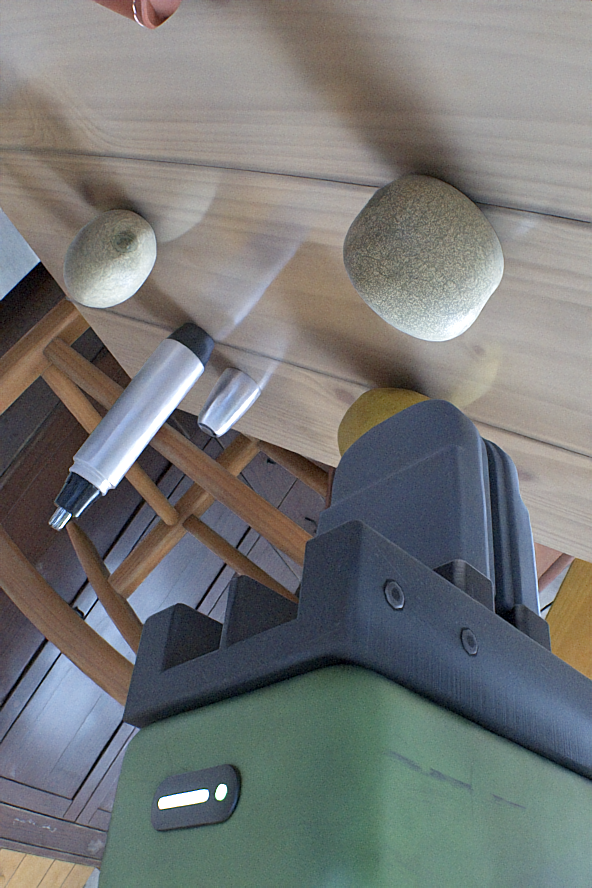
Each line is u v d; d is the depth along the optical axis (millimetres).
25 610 656
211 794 94
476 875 92
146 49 247
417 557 142
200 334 416
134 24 239
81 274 328
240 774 93
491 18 175
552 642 1108
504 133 205
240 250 330
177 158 295
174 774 103
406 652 101
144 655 127
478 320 285
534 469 357
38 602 656
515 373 301
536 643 131
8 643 1757
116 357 536
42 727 1935
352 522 105
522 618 143
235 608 115
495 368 305
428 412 167
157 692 118
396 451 168
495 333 286
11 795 1891
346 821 81
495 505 158
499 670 117
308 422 452
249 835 86
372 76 211
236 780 92
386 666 98
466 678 109
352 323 334
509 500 161
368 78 212
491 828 98
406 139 226
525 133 201
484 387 321
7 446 1660
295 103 236
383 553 106
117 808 108
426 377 340
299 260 313
